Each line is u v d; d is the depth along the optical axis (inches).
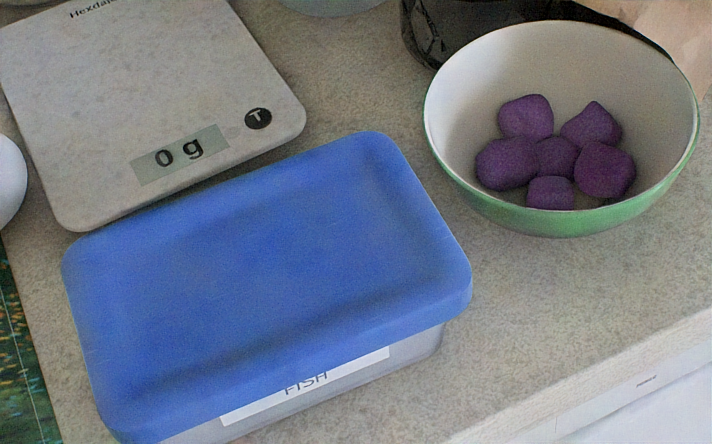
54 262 23.32
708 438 31.80
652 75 22.09
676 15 21.74
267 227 19.98
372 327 18.00
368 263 19.12
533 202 21.12
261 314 18.65
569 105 23.49
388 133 24.75
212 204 20.33
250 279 19.20
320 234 19.71
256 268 19.35
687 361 25.71
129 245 20.05
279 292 18.92
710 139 23.44
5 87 26.43
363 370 20.53
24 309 22.53
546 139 22.61
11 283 23.02
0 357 21.73
